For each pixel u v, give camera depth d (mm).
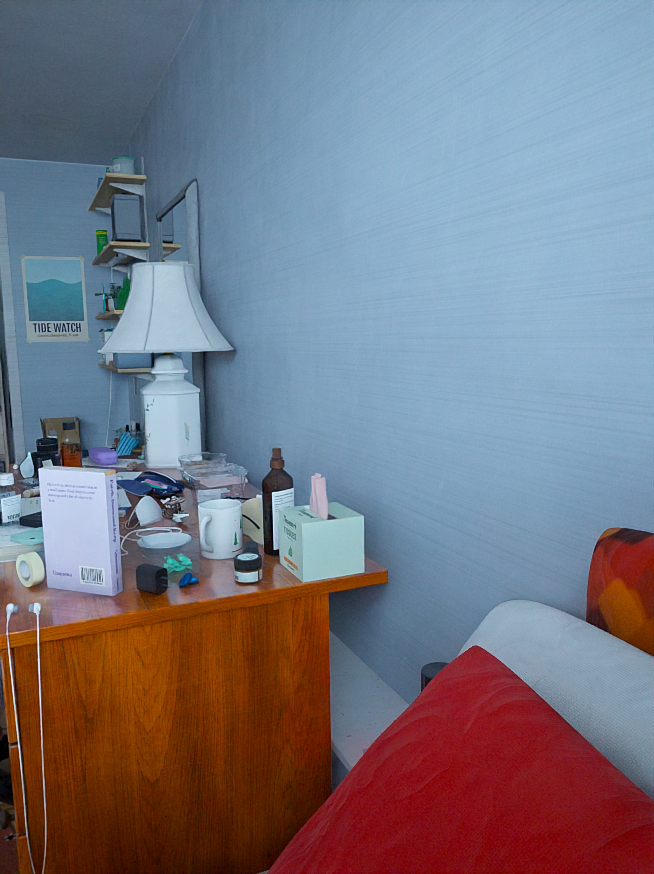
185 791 1122
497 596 1084
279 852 1206
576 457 905
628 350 814
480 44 1023
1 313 5137
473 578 1140
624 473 833
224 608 1098
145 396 2175
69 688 1028
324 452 1681
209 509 1266
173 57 2838
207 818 1144
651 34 754
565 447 922
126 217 3526
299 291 1754
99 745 1057
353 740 1255
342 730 1287
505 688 577
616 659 637
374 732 1279
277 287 1900
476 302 1078
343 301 1520
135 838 1099
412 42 1191
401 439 1328
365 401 1457
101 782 1065
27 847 1035
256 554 1178
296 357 1807
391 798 543
